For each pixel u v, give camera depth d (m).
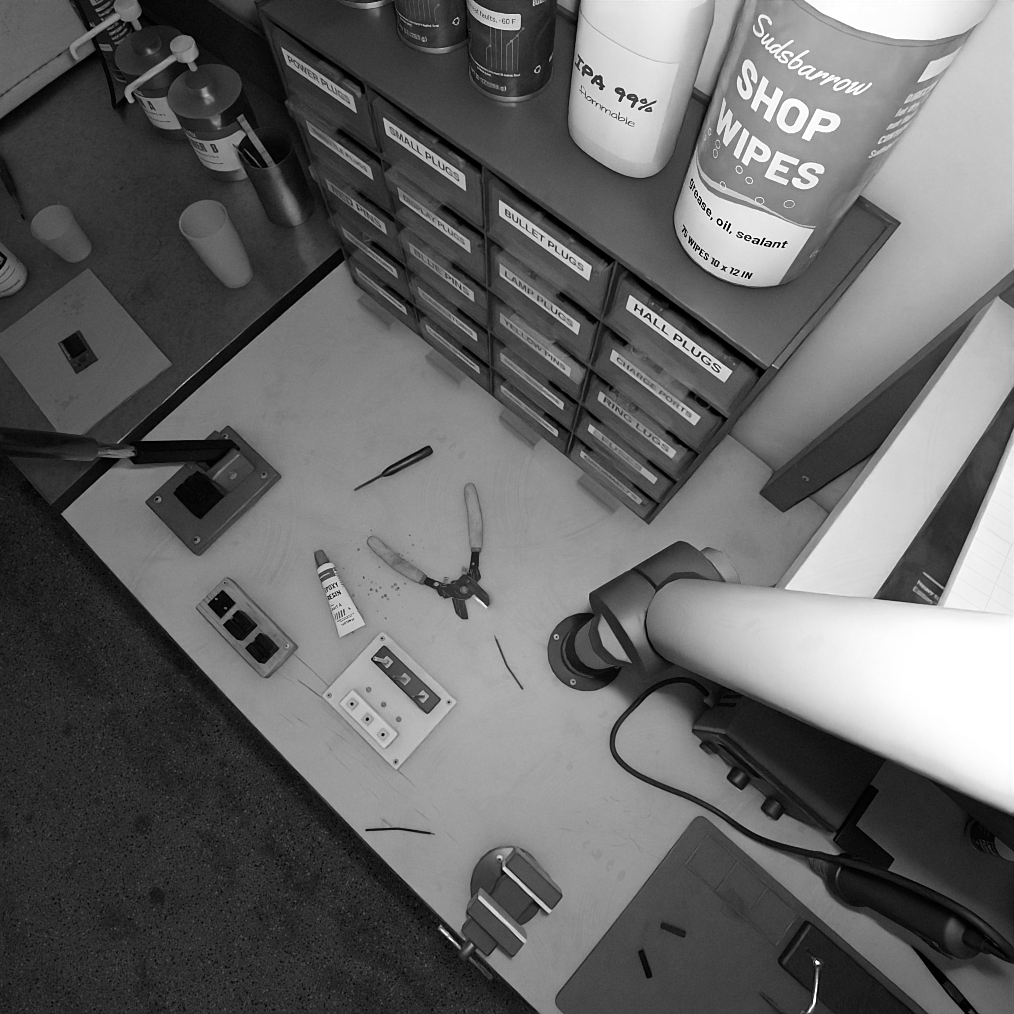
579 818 0.687
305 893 1.452
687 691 0.726
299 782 1.522
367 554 0.769
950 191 0.407
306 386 0.832
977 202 0.400
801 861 0.675
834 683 0.184
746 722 0.603
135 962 1.401
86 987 1.383
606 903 0.662
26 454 0.509
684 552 0.381
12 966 1.390
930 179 0.411
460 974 1.407
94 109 0.973
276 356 0.844
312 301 0.869
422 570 0.764
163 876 1.456
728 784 0.697
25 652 1.601
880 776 0.700
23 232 0.903
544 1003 0.634
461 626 0.745
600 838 0.681
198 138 0.853
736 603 0.261
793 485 0.724
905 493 0.353
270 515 0.781
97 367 0.834
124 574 0.758
